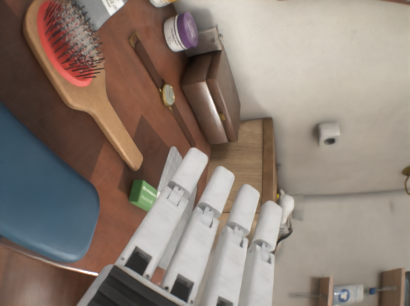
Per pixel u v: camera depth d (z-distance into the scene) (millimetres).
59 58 142
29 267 628
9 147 85
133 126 260
